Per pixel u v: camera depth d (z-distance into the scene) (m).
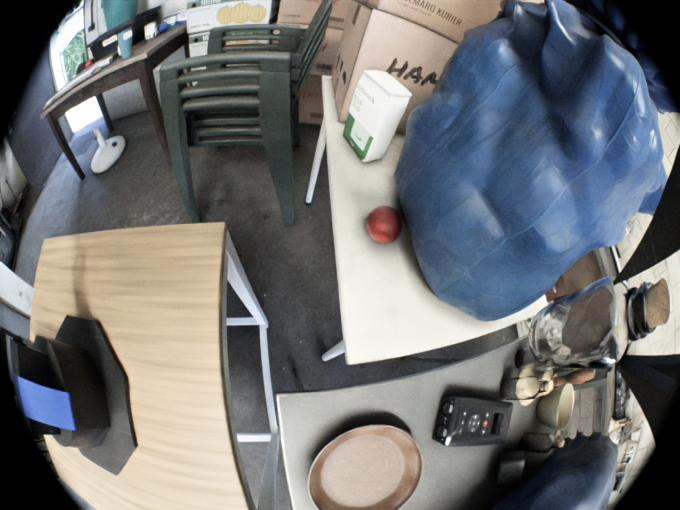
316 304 1.022
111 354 0.143
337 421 0.229
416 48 0.334
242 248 1.036
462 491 0.200
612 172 0.089
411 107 0.475
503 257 0.232
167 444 0.133
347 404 0.241
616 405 0.329
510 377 0.306
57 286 0.130
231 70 0.470
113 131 1.078
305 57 0.518
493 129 0.195
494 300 0.275
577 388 0.615
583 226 0.154
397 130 0.541
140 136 1.134
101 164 0.877
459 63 0.196
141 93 1.085
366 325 0.320
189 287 0.217
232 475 0.143
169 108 0.485
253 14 0.710
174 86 0.432
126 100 1.049
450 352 1.081
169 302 0.203
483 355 0.313
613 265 0.671
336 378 0.903
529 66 0.131
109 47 0.362
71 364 0.081
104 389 0.119
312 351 0.929
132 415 0.130
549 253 0.180
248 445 0.676
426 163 0.280
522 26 0.109
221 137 0.763
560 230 0.163
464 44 0.176
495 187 0.206
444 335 0.344
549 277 0.215
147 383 0.156
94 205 0.826
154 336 0.181
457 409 0.231
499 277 0.252
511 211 0.196
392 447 0.222
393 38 0.316
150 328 0.183
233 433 0.184
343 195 0.409
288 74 0.516
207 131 0.698
